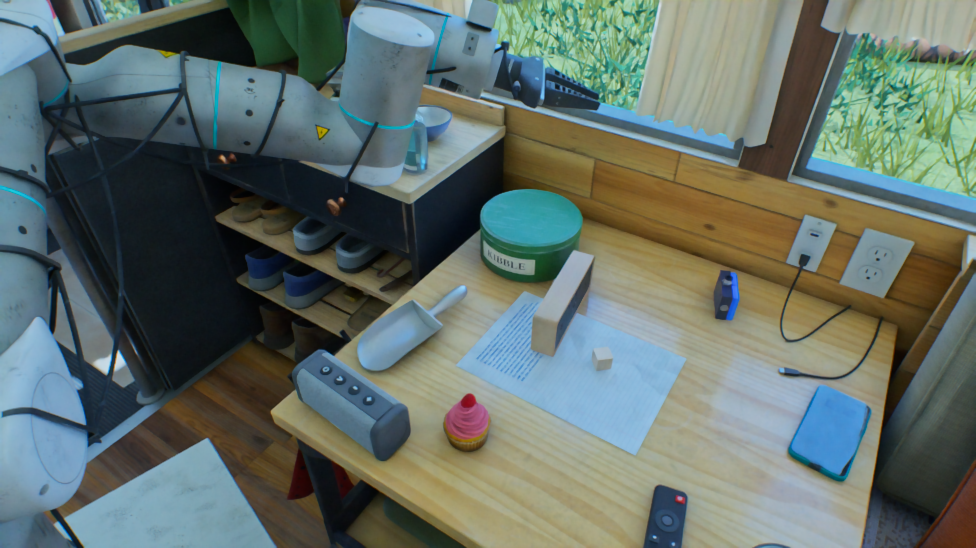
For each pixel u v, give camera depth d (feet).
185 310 5.188
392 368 3.048
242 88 2.295
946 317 2.900
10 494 1.376
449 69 2.625
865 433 2.785
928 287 3.164
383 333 3.162
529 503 2.490
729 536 2.394
